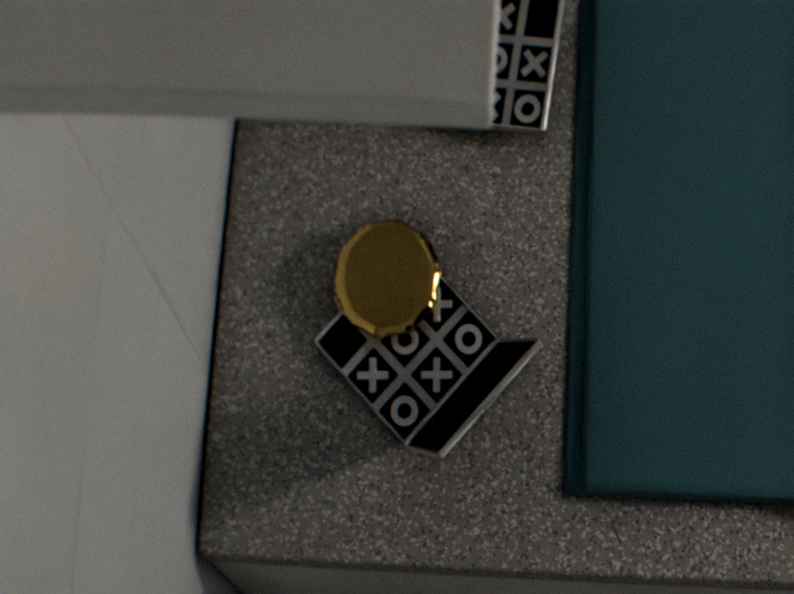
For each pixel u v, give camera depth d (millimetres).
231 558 1054
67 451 721
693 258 1117
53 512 700
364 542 1058
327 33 492
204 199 1026
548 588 1155
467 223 1115
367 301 1073
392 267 1079
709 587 1103
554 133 1138
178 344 968
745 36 1161
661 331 1102
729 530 1087
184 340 986
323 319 1089
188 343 1000
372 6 496
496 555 1066
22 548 652
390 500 1066
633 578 1076
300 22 492
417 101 491
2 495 621
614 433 1084
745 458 1088
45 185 660
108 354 792
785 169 1140
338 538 1056
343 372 1073
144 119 840
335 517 1059
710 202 1128
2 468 620
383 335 1073
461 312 1096
